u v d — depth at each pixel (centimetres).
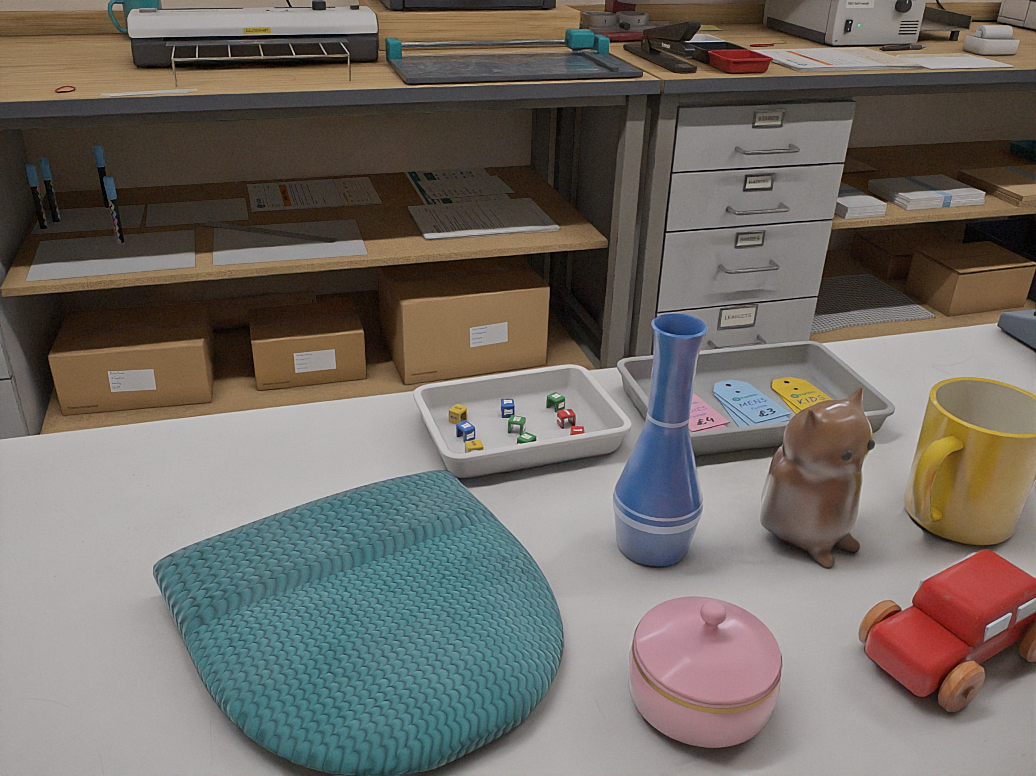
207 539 59.4
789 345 87.0
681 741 49.2
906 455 76.0
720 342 218.6
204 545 58.9
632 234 197.0
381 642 52.5
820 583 62.0
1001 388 67.1
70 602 58.4
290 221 205.9
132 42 171.4
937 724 51.8
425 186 230.4
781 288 216.1
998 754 50.1
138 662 54.2
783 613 59.4
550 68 178.0
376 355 220.6
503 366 214.6
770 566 63.4
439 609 55.0
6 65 174.6
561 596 60.2
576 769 48.7
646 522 60.5
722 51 192.0
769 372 86.9
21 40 198.2
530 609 56.2
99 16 205.6
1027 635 54.9
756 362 86.7
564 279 265.0
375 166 242.4
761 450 76.0
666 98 184.5
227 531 60.0
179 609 54.8
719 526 67.1
